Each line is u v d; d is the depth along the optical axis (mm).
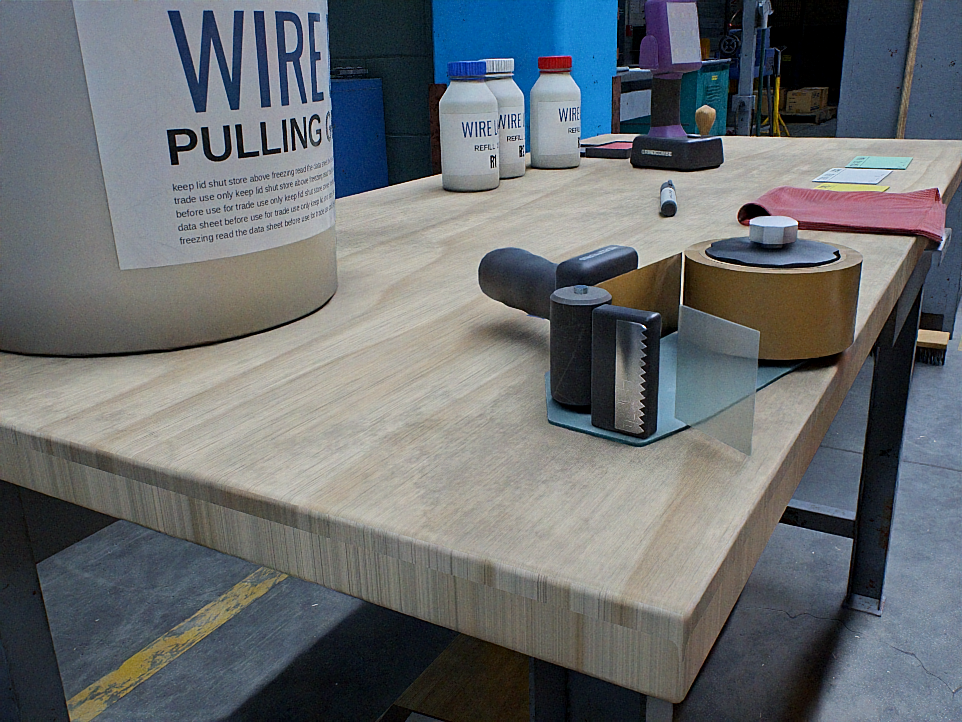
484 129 1119
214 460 410
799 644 1629
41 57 490
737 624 1690
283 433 437
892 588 1785
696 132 5958
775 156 1391
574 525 345
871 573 1735
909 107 3055
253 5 532
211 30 516
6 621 716
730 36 7378
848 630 1663
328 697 1534
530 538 337
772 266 488
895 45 3021
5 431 464
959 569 1841
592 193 1105
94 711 1519
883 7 3006
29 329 553
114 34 492
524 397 472
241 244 565
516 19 2091
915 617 1694
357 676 1583
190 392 494
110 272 537
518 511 357
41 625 744
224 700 1535
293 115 577
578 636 314
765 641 1640
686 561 319
